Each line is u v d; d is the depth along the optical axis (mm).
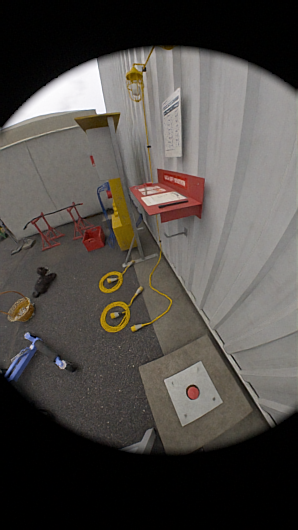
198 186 504
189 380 621
